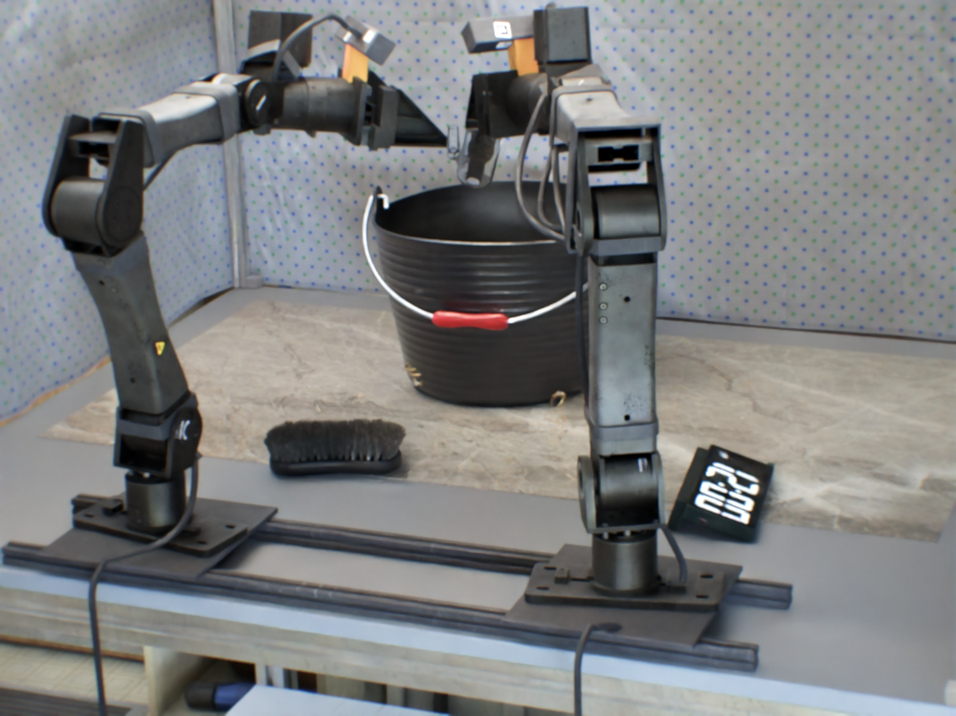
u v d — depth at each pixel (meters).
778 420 2.535
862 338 2.833
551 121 2.076
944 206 2.758
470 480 2.380
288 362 2.809
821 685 1.881
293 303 3.072
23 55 2.599
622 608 1.987
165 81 2.934
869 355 2.760
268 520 2.240
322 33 3.006
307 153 3.078
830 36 2.739
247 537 2.242
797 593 2.068
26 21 2.596
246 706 3.267
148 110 2.106
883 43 2.719
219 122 2.152
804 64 2.761
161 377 2.122
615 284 1.903
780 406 2.583
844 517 2.244
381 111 2.269
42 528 2.288
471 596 2.085
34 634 4.001
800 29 2.748
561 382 2.608
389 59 2.976
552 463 2.423
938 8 2.681
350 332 2.928
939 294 2.797
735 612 2.031
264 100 2.209
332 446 2.393
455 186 2.794
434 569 2.150
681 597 1.983
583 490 1.985
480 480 2.379
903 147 2.756
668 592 1.995
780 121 2.798
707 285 2.914
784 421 2.531
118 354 2.124
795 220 2.834
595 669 1.956
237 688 3.565
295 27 2.256
